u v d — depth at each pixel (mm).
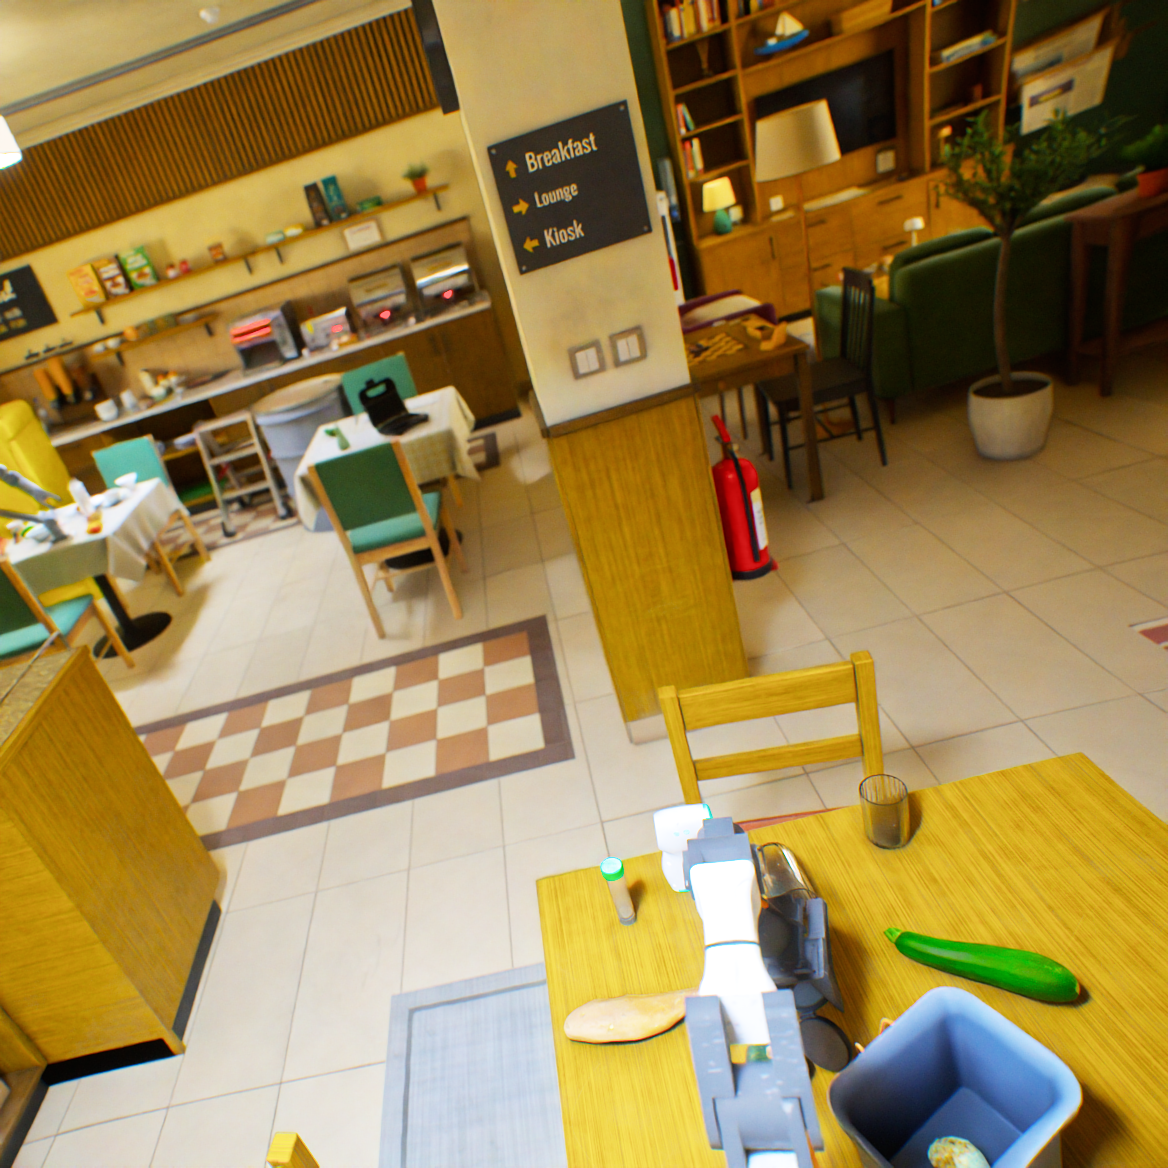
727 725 2745
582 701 3090
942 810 1302
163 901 2359
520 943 2247
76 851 2057
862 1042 1042
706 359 3782
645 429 2298
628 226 2063
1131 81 6113
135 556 4316
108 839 2194
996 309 3495
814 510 3812
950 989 930
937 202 5994
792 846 1329
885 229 6109
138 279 6410
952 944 1074
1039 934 1095
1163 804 2053
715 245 6131
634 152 1990
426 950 2320
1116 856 1160
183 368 6846
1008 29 5698
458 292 6611
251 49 5810
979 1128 938
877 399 4690
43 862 1934
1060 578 2882
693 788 1750
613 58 1914
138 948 2189
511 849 2552
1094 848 1177
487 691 3330
